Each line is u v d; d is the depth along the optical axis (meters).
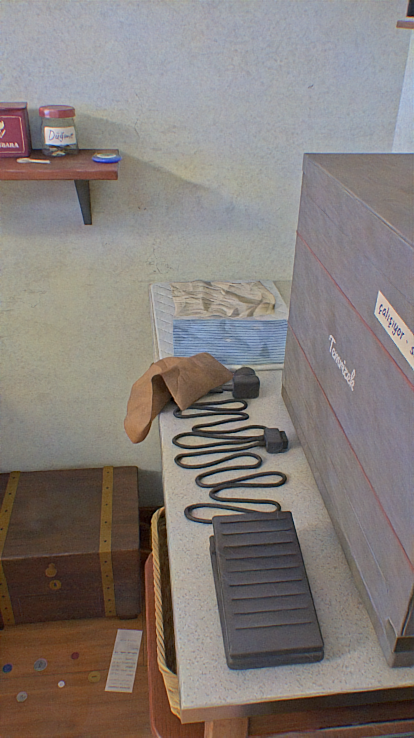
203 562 0.686
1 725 1.267
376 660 0.588
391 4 1.154
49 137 1.115
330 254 0.699
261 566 0.624
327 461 0.741
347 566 0.686
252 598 0.601
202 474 0.806
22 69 1.136
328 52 1.183
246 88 1.199
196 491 0.786
